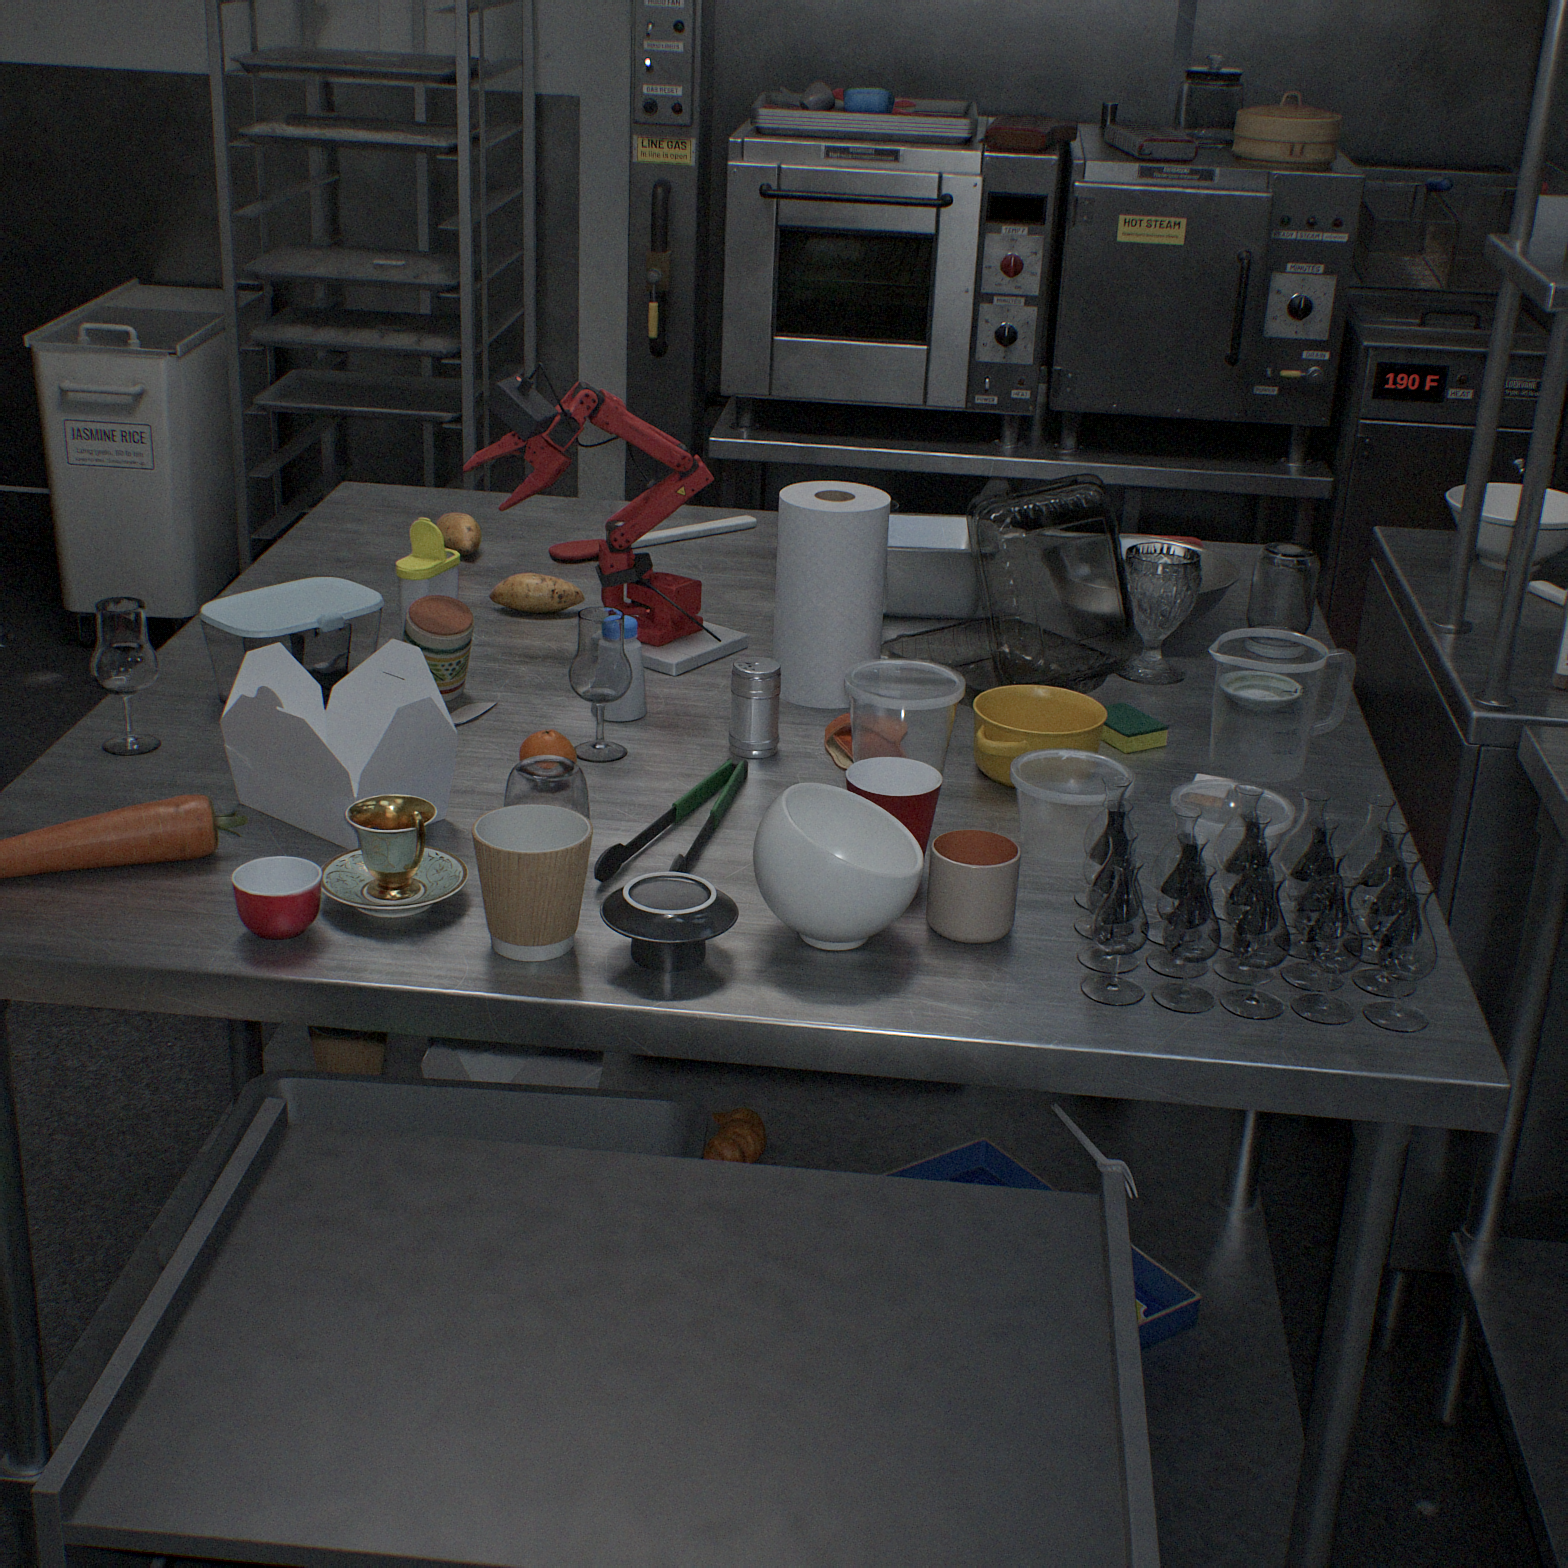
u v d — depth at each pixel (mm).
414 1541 1168
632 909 1844
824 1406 1282
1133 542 2862
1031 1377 1314
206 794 2165
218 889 1973
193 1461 1218
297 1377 1287
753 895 2006
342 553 2906
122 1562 1271
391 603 2726
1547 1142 2612
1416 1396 2729
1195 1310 2434
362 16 5056
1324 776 2329
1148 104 4946
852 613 2413
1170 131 4456
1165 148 4296
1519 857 2475
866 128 4364
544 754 2200
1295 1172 3184
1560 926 2404
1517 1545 2495
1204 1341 2424
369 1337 1323
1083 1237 1450
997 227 4357
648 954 1860
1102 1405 1293
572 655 2579
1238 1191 2653
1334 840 2175
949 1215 1467
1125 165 4286
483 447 5073
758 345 4453
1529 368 4308
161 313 5009
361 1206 1448
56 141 5240
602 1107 2505
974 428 4691
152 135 5210
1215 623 2787
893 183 4301
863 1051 1795
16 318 5421
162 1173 3063
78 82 5180
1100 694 2531
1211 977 1895
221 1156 2360
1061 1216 1471
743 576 2887
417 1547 1164
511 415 2422
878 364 4443
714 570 2906
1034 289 4395
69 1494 1180
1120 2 4869
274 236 5273
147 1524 1172
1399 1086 1756
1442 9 4807
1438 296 4801
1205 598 2673
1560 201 2510
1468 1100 1754
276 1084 2509
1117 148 4482
